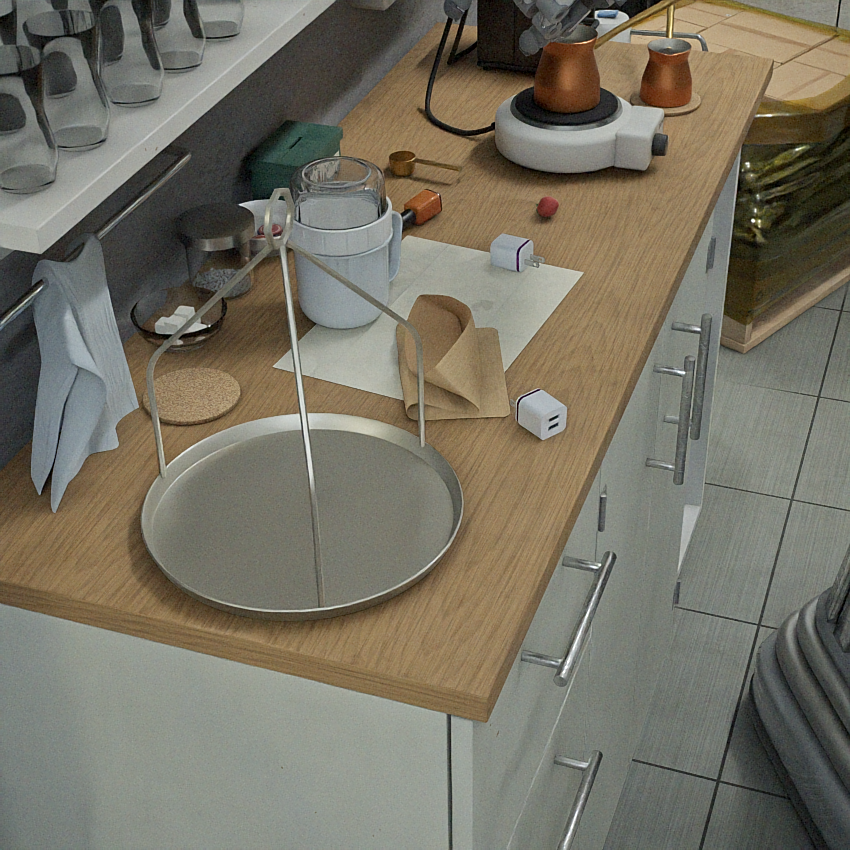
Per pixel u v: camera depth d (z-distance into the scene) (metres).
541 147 1.779
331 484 1.315
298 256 1.486
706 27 3.373
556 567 1.330
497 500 1.297
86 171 1.104
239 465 1.340
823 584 2.527
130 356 1.497
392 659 1.140
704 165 1.828
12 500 1.309
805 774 2.046
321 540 1.252
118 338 1.378
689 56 2.114
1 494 1.317
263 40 1.314
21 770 1.365
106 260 1.464
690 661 2.384
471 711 1.120
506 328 1.526
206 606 1.193
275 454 1.353
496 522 1.272
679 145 1.875
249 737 1.227
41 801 1.382
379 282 1.501
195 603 1.196
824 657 2.070
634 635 1.900
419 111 1.975
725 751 2.228
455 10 1.553
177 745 1.265
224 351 1.502
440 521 1.270
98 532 1.271
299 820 1.265
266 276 1.624
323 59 1.877
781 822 2.119
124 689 1.248
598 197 1.763
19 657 1.273
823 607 2.119
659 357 1.678
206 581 1.213
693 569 2.564
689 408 1.664
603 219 1.718
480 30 2.050
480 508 1.288
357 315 1.504
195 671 1.204
